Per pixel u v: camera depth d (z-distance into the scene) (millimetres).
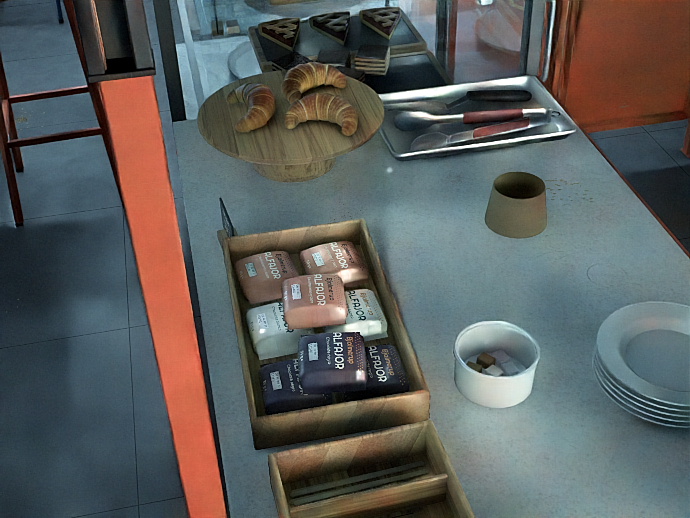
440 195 1362
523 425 1007
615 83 2923
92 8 470
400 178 1401
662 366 1020
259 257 1195
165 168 563
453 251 1255
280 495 879
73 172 3146
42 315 2563
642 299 1166
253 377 1067
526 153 1448
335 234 1243
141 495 2068
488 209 1291
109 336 2488
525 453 976
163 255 600
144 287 612
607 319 1063
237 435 1006
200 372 667
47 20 4168
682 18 2835
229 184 1400
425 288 1194
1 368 2401
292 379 1019
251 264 1184
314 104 1345
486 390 1010
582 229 1286
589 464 962
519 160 1432
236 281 1206
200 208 1352
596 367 1037
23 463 2149
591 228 1288
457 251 1254
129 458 2153
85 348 2453
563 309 1155
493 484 945
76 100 3556
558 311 1152
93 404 2292
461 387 1037
